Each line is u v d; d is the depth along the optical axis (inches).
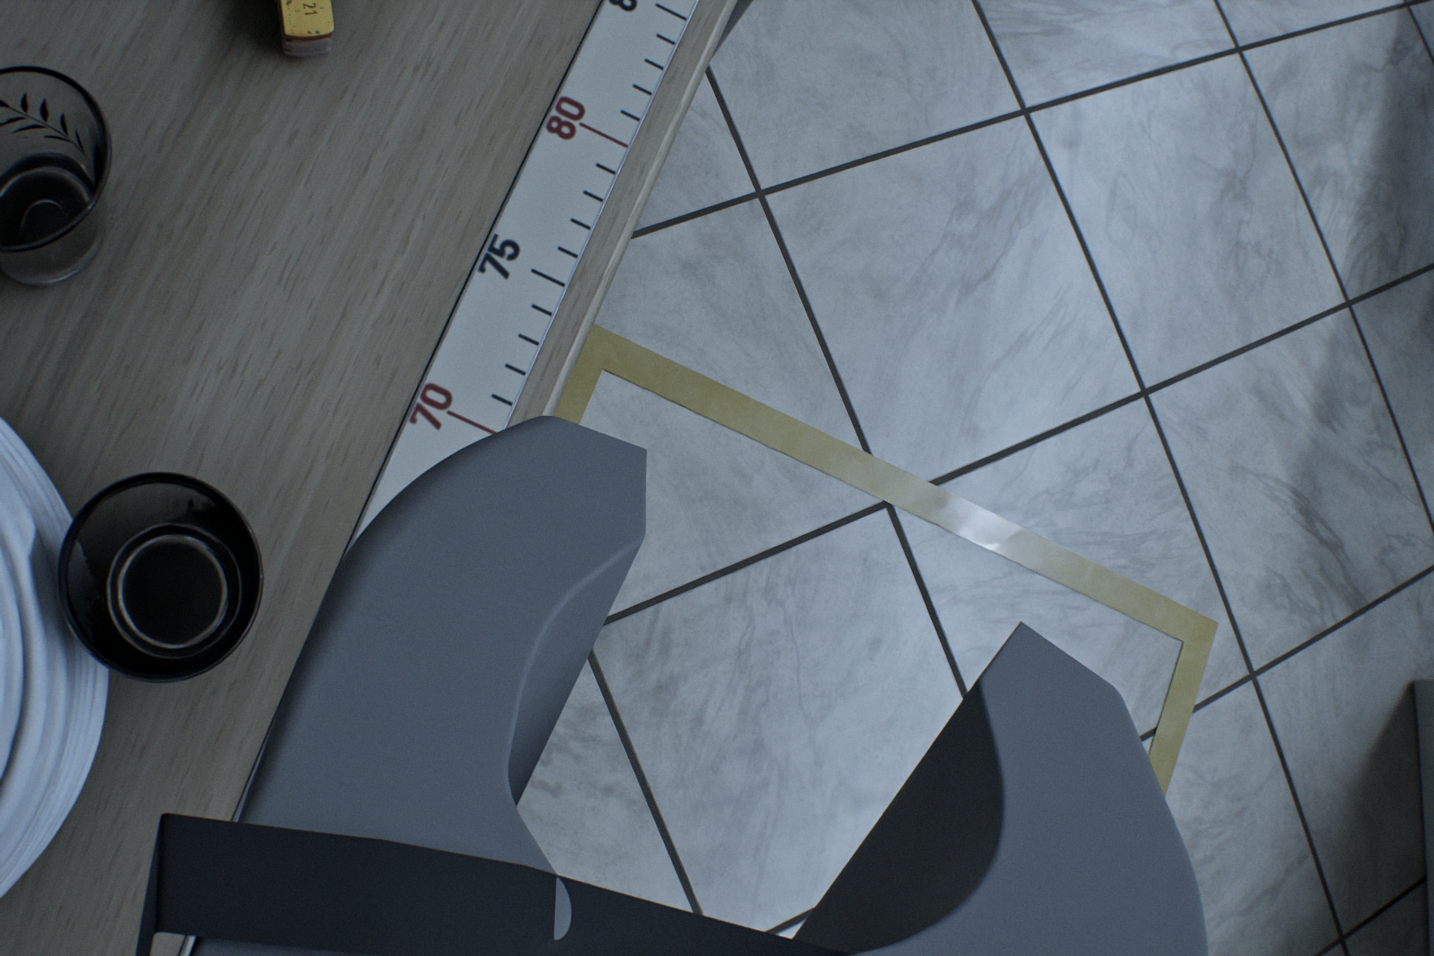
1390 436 62.73
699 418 53.61
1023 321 58.00
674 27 18.40
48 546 13.77
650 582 52.21
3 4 16.05
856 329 55.89
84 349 15.84
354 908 3.62
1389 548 61.83
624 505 6.00
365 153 17.09
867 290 56.26
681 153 54.93
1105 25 61.46
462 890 3.83
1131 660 57.22
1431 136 66.42
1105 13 61.57
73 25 16.28
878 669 54.15
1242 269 61.59
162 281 16.20
